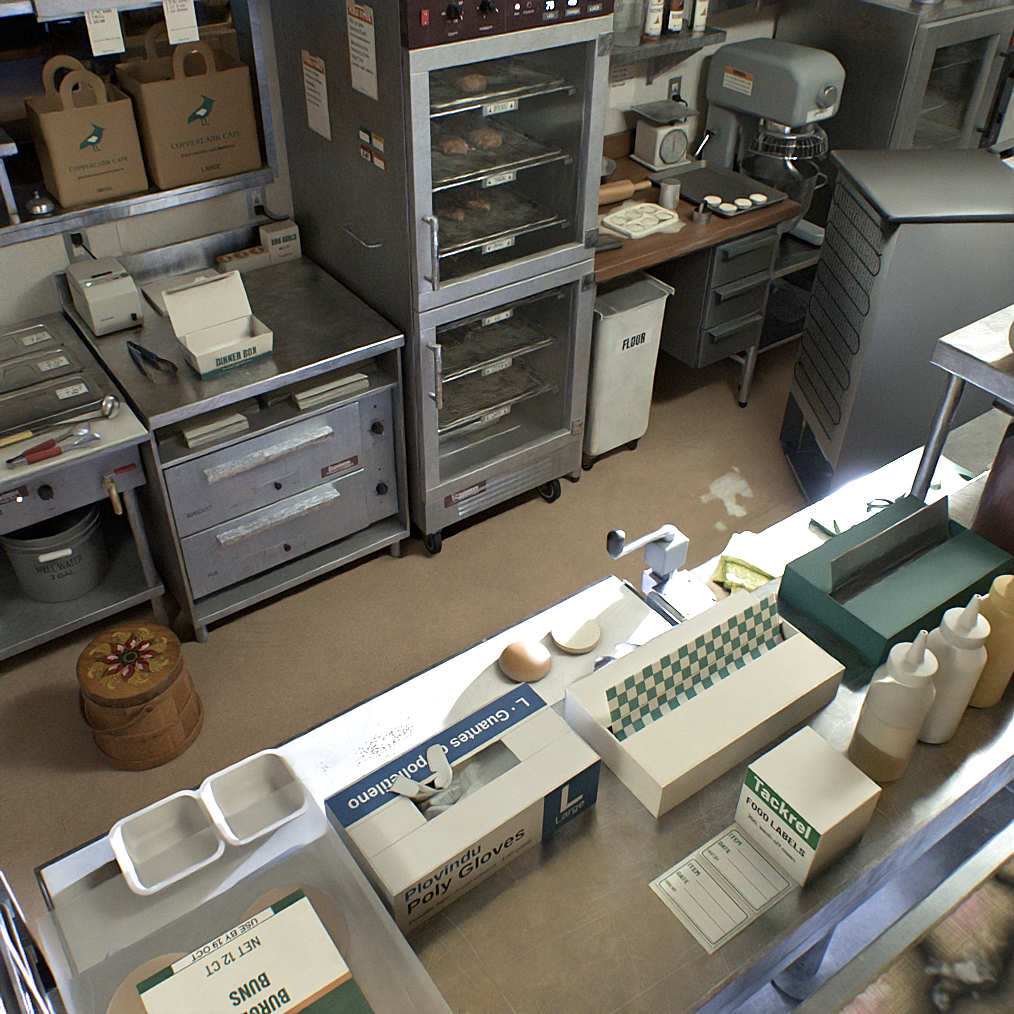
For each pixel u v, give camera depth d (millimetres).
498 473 3460
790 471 3984
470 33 2543
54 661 3167
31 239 2986
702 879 956
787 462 4031
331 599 3396
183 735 2877
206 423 2879
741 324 3940
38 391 2756
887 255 3071
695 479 3937
